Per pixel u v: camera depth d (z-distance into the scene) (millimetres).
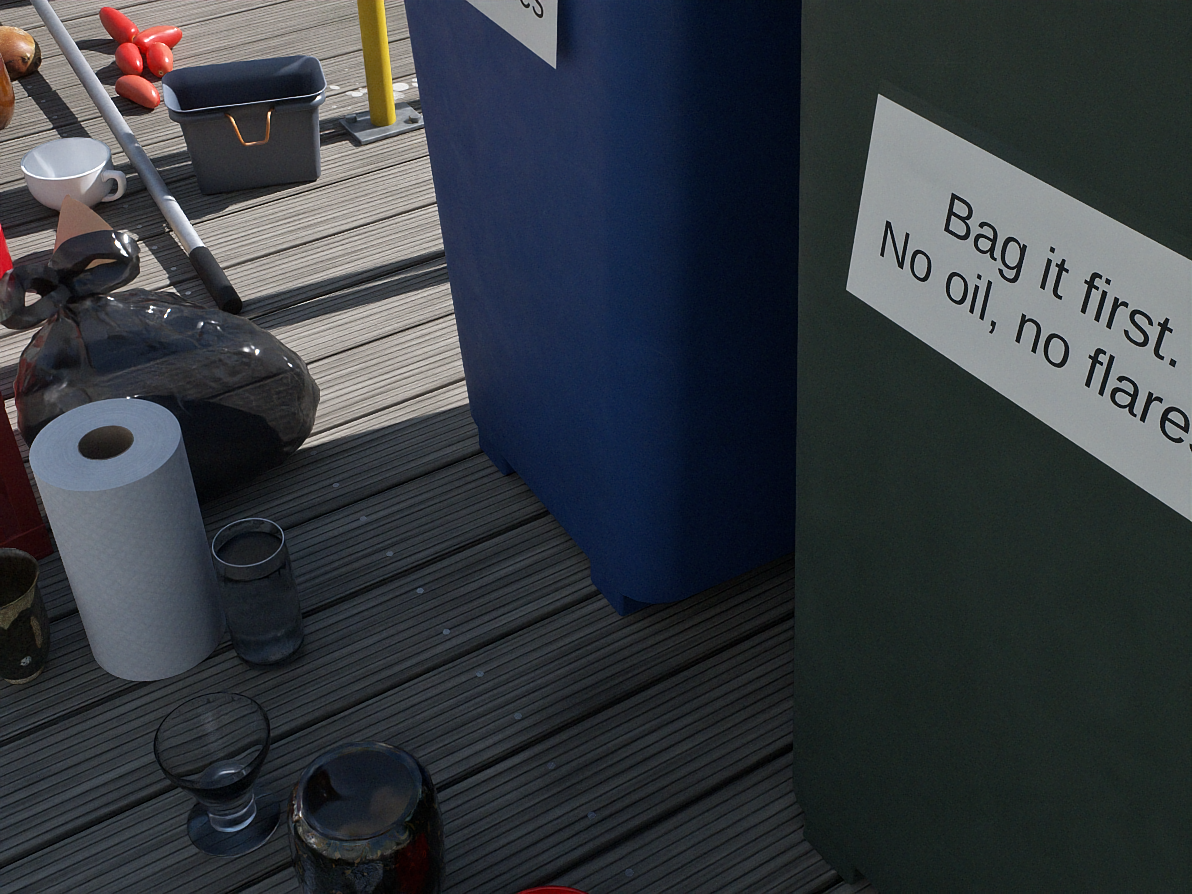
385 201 2001
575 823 1214
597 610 1402
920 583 894
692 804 1245
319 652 1363
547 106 1098
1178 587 708
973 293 732
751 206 1089
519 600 1413
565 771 1255
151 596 1276
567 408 1298
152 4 2523
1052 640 808
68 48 2249
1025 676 842
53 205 1950
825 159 802
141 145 2134
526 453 1445
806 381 912
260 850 1196
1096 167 643
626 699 1331
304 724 1302
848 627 990
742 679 1333
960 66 687
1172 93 594
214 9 2505
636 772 1254
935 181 729
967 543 837
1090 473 727
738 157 1052
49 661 1357
